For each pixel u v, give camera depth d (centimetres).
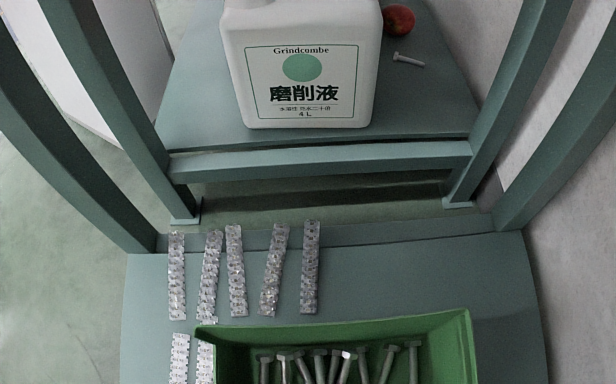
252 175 54.4
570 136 27.9
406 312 39.9
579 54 30.8
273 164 52.5
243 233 47.1
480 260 42.5
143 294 41.6
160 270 43.3
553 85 37.7
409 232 46.4
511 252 42.8
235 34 38.1
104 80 34.5
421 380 35.2
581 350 31.3
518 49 34.9
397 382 35.3
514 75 37.1
